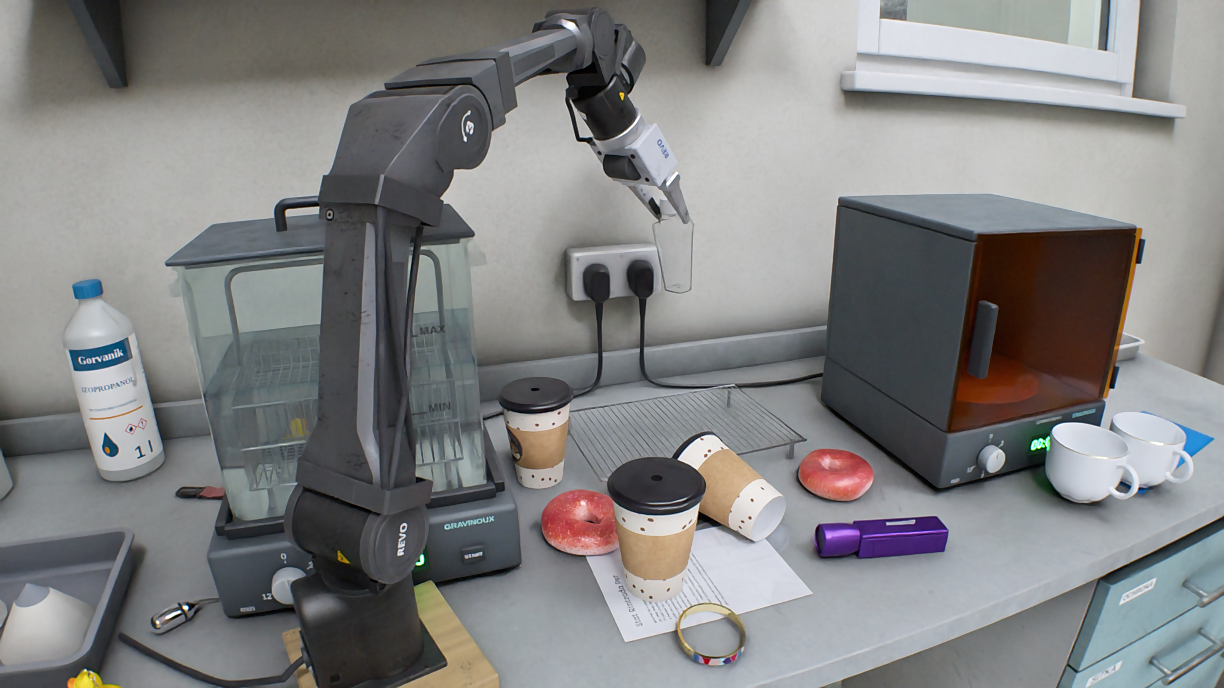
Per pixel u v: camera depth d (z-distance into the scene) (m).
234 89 0.800
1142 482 0.699
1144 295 1.457
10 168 0.735
